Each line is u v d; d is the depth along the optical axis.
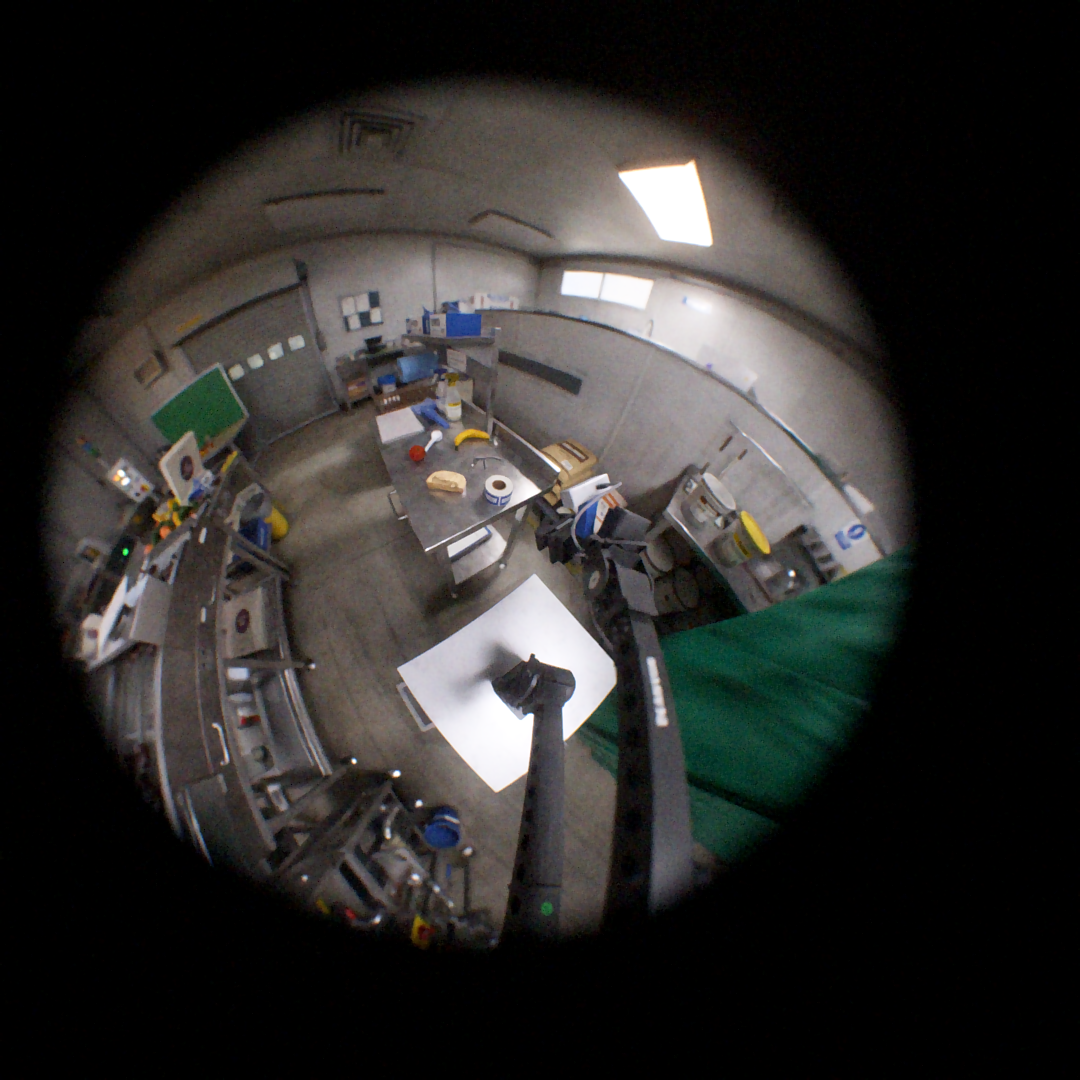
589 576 0.224
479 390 2.429
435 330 0.491
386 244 1.215
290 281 0.882
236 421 1.573
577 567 1.365
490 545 1.189
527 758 0.231
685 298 0.983
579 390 1.288
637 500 1.259
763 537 0.329
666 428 0.855
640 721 0.063
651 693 0.075
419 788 0.447
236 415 1.524
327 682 0.779
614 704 0.436
